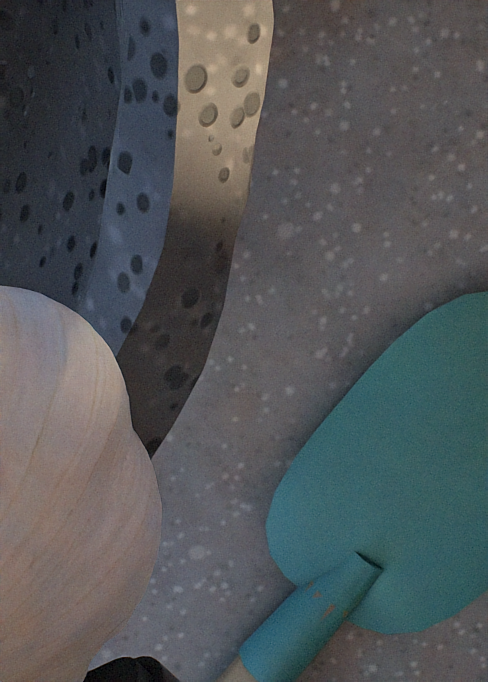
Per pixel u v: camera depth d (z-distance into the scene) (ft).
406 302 1.081
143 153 0.659
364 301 1.083
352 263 1.074
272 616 1.147
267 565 1.159
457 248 1.065
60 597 0.404
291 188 1.060
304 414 1.115
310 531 1.107
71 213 0.812
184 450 1.132
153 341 0.685
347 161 1.051
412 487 1.090
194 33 0.633
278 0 1.018
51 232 0.825
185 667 1.194
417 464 1.083
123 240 0.675
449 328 1.053
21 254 0.844
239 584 1.166
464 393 1.063
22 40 0.857
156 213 0.660
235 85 0.654
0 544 0.392
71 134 0.819
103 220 0.690
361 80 1.031
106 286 0.685
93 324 0.690
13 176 0.868
